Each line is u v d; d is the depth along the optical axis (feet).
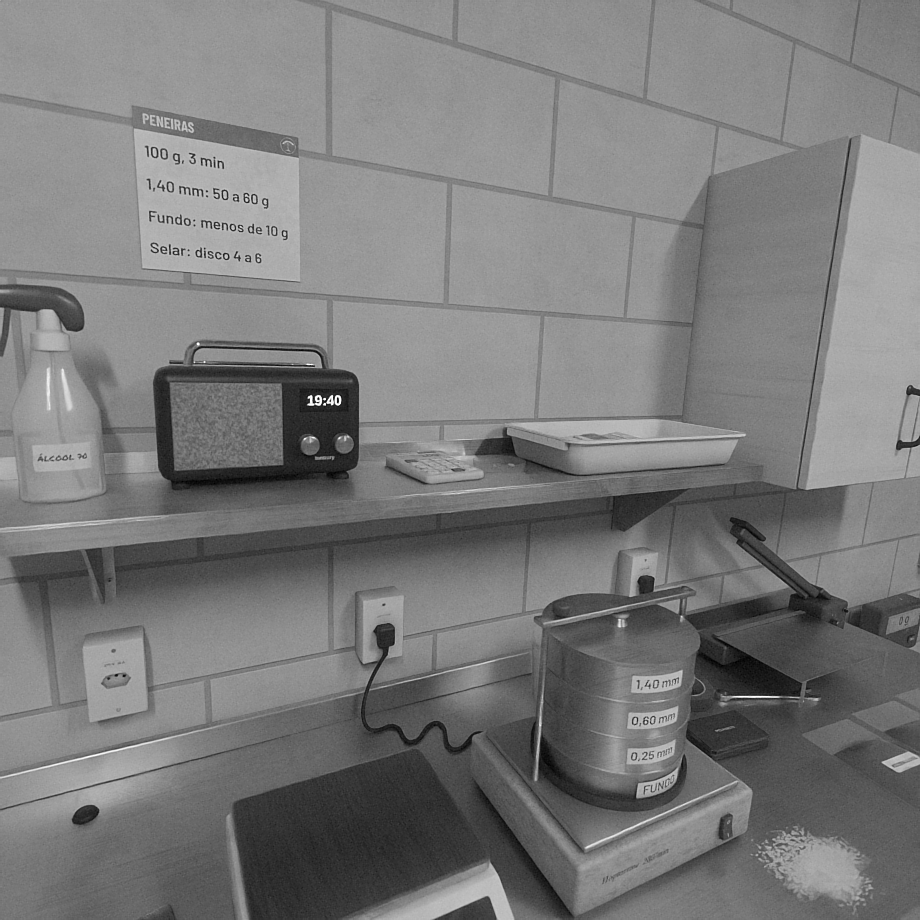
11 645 2.633
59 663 2.734
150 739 2.916
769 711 3.632
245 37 2.598
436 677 3.609
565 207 3.499
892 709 3.704
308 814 2.263
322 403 2.594
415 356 3.246
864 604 5.589
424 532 3.483
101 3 2.353
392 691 3.483
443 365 3.333
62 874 2.350
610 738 2.379
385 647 3.277
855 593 5.833
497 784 2.692
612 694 2.344
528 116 3.281
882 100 4.613
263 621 3.139
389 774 2.492
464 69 3.067
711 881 2.433
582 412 3.849
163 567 2.861
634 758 2.382
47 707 2.746
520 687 3.786
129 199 2.518
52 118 2.352
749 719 3.543
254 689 3.189
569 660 2.430
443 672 3.629
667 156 3.769
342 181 2.898
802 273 3.420
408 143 3.009
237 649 3.104
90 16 2.345
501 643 3.908
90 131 2.414
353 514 2.416
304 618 3.242
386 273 3.085
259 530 2.254
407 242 3.104
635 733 2.362
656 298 3.951
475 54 3.079
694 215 3.964
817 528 5.320
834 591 5.650
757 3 3.865
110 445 2.660
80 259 2.480
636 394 4.032
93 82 2.389
